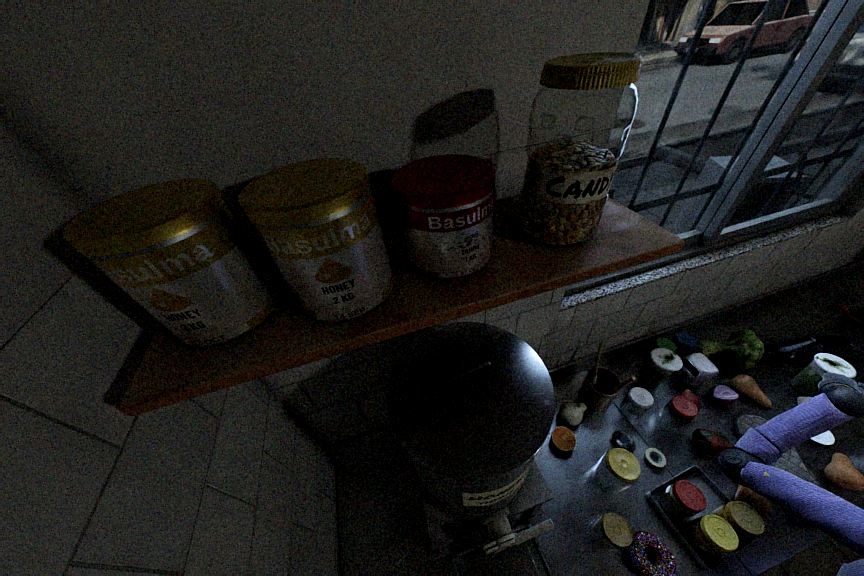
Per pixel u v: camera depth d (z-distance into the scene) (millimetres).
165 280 274
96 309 348
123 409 295
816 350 1116
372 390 840
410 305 361
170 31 305
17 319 273
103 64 306
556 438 972
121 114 333
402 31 360
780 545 772
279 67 348
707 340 1232
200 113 353
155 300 286
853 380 819
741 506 754
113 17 289
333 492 929
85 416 306
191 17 303
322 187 275
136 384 312
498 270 395
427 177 345
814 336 1202
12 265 281
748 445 787
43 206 322
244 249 327
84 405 308
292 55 345
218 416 505
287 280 320
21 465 249
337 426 909
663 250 403
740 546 771
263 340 341
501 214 500
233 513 476
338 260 294
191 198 284
